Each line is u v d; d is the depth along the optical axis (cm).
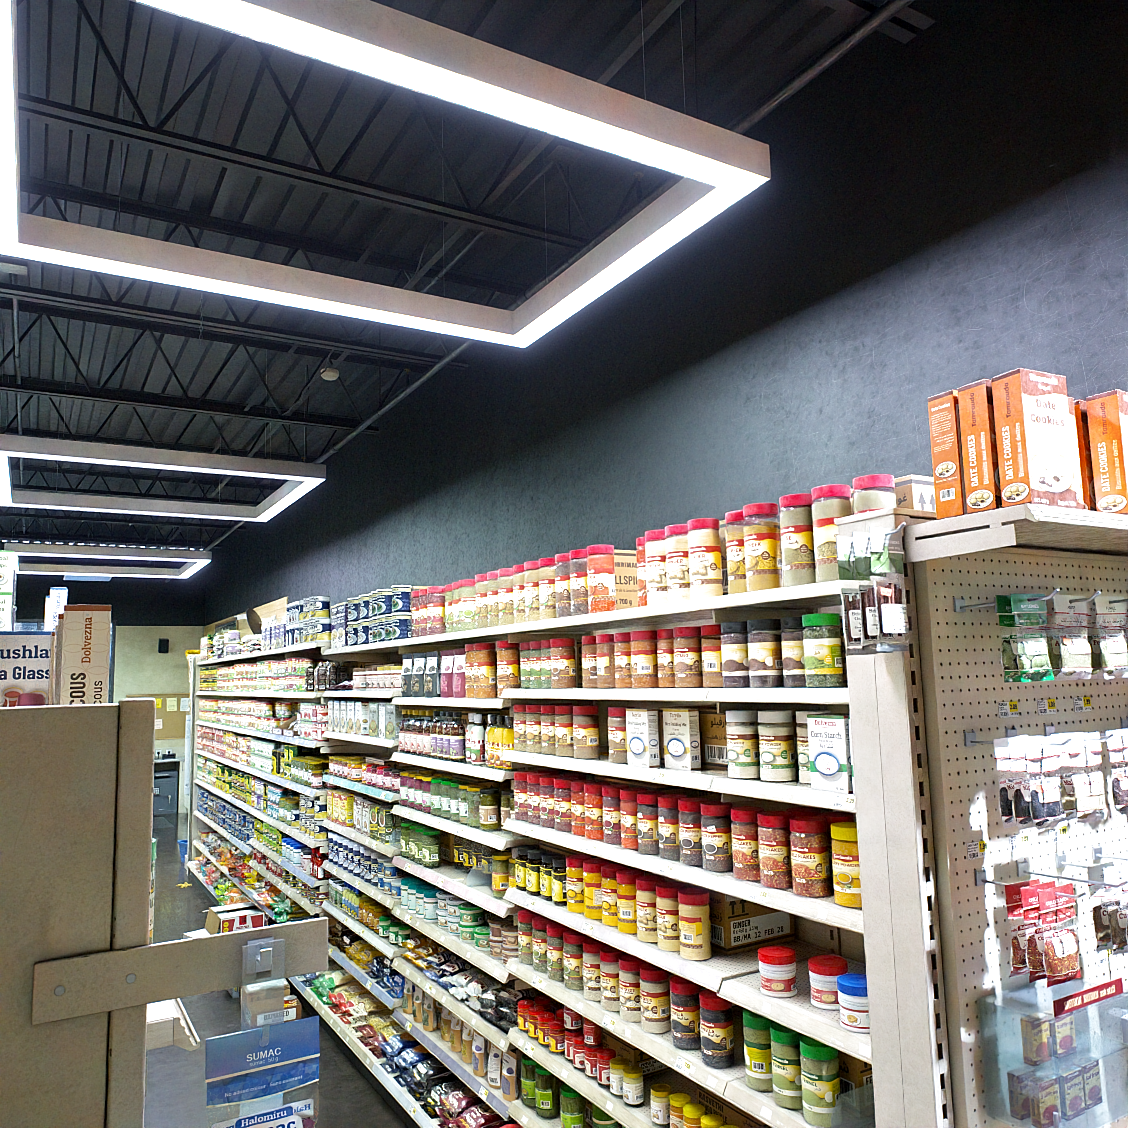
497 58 215.2
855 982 199.7
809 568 216.9
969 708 173.3
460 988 376.1
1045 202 266.4
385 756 522.2
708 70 353.2
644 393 440.2
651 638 272.0
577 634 363.3
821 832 211.9
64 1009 77.3
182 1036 87.0
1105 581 202.0
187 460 581.0
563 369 509.8
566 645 314.5
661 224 284.2
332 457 905.9
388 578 748.5
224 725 804.9
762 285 370.5
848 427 328.1
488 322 365.7
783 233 361.1
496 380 584.7
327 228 469.6
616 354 463.1
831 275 338.1
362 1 198.9
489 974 340.9
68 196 418.6
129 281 516.3
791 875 220.1
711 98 371.3
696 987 250.9
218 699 867.6
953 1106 162.0
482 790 361.6
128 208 431.2
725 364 388.7
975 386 165.3
